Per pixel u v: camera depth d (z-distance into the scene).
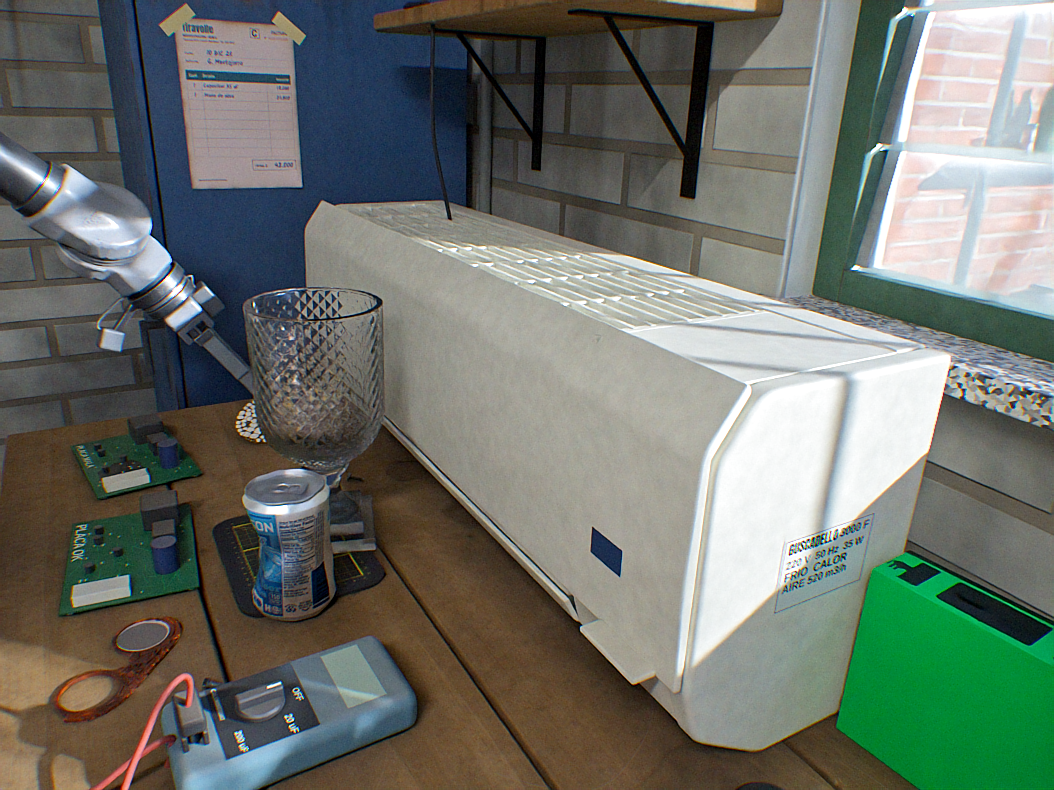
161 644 0.628
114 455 0.937
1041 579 0.571
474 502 0.719
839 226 0.731
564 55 0.995
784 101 0.706
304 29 1.050
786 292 0.753
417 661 0.622
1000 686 0.461
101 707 0.562
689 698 0.479
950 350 0.605
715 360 0.473
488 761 0.531
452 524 0.822
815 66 0.677
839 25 0.674
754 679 0.507
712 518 0.433
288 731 0.508
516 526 0.625
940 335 0.645
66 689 0.581
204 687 0.580
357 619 0.669
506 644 0.645
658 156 0.867
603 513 0.504
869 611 0.527
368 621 0.667
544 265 0.725
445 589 0.714
